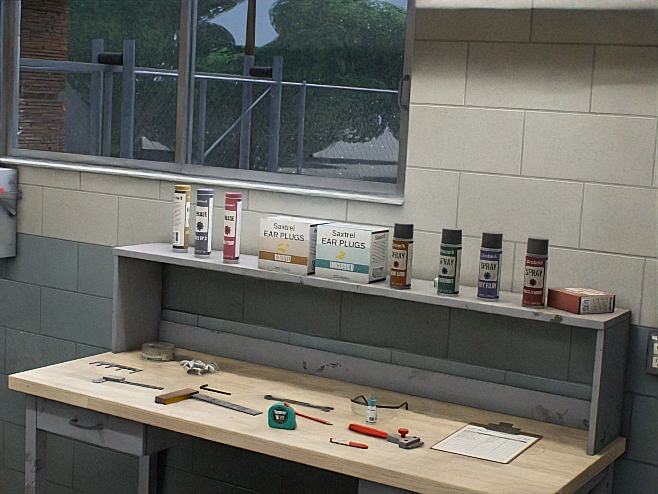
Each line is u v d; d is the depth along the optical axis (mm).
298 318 3886
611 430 3230
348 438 3150
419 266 3623
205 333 4086
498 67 3424
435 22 3523
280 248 3613
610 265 3291
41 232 4507
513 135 3417
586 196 3312
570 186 3335
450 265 3303
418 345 3648
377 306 3717
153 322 4172
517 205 3429
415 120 3587
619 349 3204
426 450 3078
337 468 2989
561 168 3346
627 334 3257
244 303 4002
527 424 3389
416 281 3569
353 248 3474
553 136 3351
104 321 4365
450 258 3300
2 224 4511
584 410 3352
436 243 3584
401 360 3686
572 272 3354
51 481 4595
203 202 3782
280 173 3966
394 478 2899
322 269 3538
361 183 3796
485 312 3514
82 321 4427
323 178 3873
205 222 3792
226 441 3178
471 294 3375
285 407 3198
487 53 3440
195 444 4175
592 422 3096
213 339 4069
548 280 3396
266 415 3335
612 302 3185
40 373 3675
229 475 4102
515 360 3474
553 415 3405
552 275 3388
